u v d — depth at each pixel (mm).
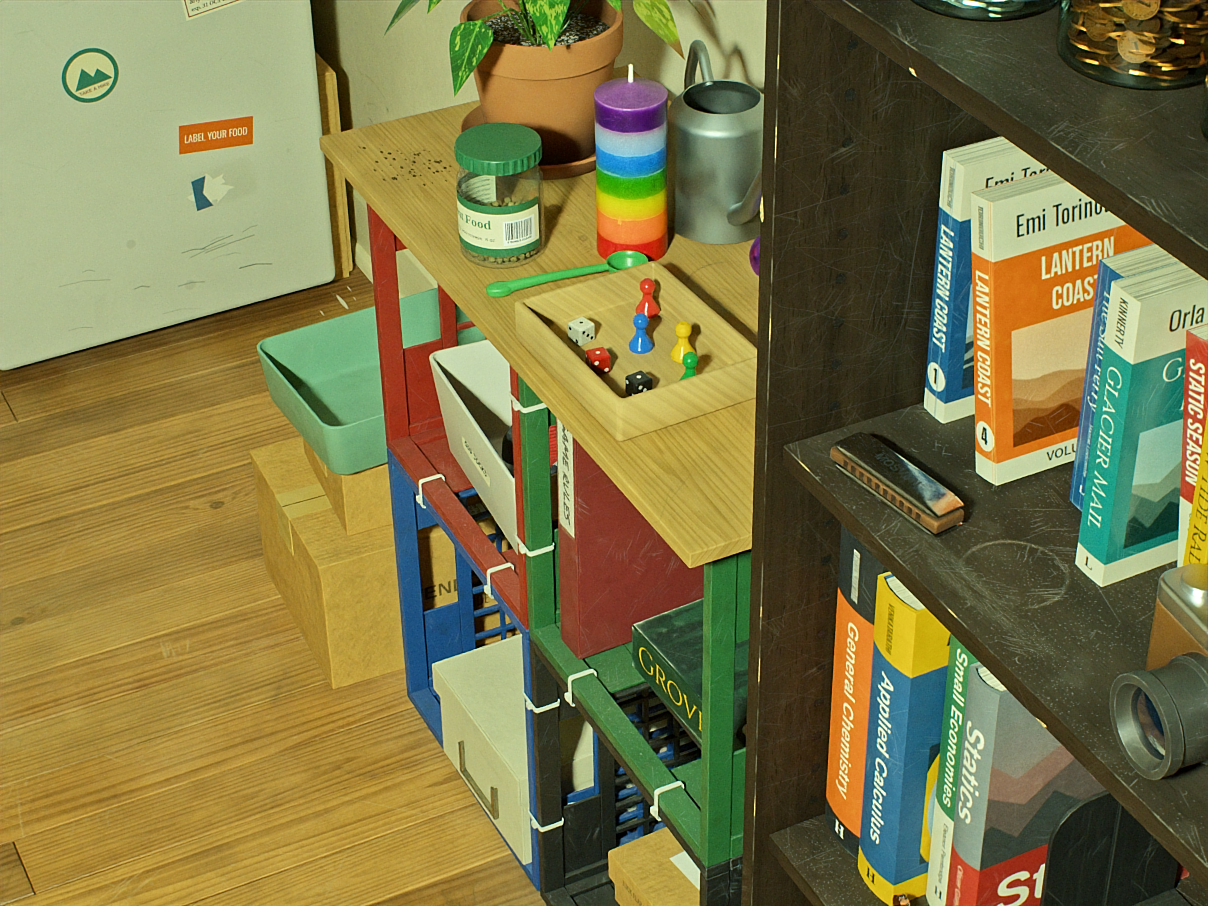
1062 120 1152
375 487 2433
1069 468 1473
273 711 2482
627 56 2342
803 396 1486
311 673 2533
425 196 2021
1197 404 1296
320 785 2386
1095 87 1182
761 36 2072
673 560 2010
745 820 1699
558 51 1964
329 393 2513
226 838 2324
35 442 2910
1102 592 1368
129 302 3010
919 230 1458
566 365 1749
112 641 2583
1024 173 1434
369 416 2475
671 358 1786
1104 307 1353
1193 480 1319
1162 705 1190
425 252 1941
